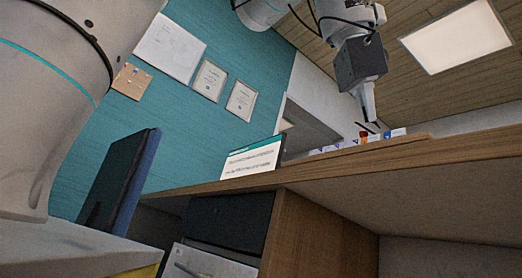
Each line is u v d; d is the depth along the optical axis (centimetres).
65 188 134.7
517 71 232.8
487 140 22.3
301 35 261.6
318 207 48.8
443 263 46.4
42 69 21.3
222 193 64.0
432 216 38.3
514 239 37.3
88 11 24.5
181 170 173.0
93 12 24.9
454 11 197.6
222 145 196.0
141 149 80.6
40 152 21.4
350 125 303.2
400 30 227.2
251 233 46.9
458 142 24.0
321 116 275.1
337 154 108.5
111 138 153.1
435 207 34.8
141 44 176.8
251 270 42.4
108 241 24.2
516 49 215.7
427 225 42.7
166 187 164.6
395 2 207.3
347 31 45.8
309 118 273.1
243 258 49.5
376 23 48.5
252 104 222.8
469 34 210.3
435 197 32.0
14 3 21.6
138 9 29.6
